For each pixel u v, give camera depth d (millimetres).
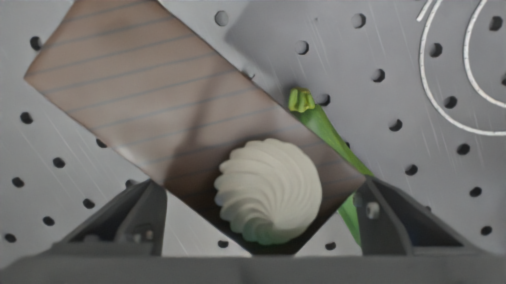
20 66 306
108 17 117
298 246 132
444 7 282
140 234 114
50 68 119
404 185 340
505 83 308
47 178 345
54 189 349
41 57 118
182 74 120
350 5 283
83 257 70
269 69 303
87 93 121
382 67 300
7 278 67
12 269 69
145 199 119
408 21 287
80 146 332
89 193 350
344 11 285
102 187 347
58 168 341
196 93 121
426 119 316
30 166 340
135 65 119
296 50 308
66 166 340
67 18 116
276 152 111
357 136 323
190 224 360
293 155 112
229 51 298
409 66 299
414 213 119
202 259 69
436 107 309
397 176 336
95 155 335
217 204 128
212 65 120
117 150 124
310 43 294
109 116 122
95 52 118
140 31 117
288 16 287
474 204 346
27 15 291
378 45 294
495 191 340
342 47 295
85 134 327
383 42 293
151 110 122
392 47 294
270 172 107
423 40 289
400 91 307
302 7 285
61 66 119
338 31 291
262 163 108
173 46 118
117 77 120
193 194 128
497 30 288
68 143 331
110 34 118
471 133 320
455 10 283
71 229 365
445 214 350
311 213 113
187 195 128
